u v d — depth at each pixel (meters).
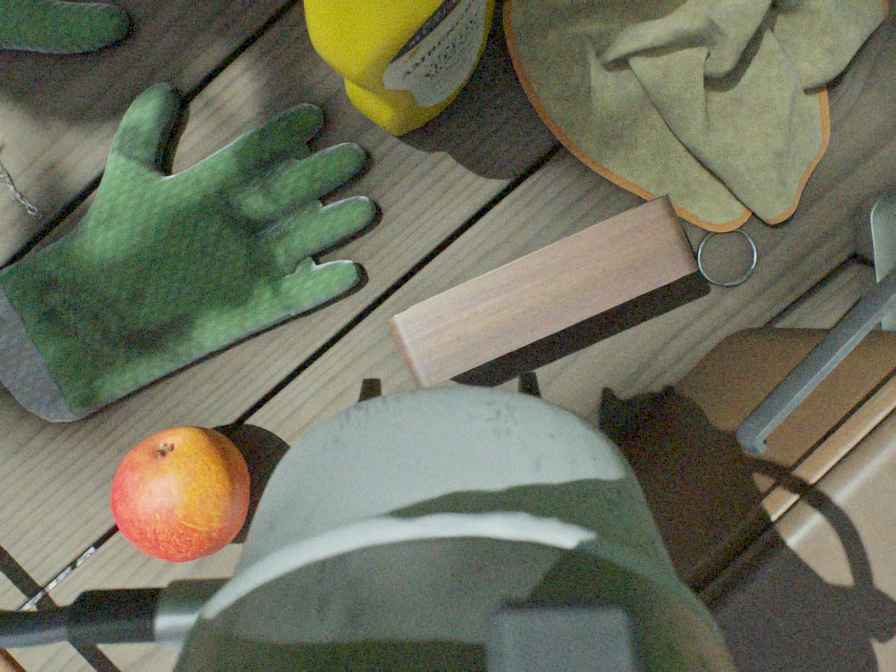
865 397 0.216
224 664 0.064
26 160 0.376
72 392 0.374
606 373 0.382
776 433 0.244
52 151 0.375
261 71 0.367
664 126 0.363
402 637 0.058
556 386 0.384
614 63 0.358
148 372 0.374
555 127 0.364
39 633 0.104
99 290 0.367
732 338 0.364
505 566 0.066
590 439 0.115
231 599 0.075
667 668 0.062
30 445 0.394
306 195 0.362
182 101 0.373
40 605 0.406
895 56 0.359
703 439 0.291
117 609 0.104
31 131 0.374
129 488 0.325
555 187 0.371
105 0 0.365
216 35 0.366
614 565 0.071
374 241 0.377
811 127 0.351
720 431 0.284
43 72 0.370
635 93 0.351
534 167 0.743
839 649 0.186
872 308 0.216
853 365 0.237
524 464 0.101
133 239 0.362
